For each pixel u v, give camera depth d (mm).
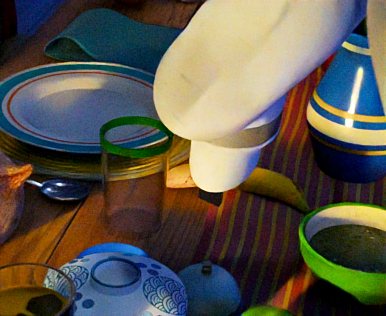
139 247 1006
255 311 829
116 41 1460
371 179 1142
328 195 1119
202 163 747
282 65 592
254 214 1072
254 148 730
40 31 1492
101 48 1425
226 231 1038
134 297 776
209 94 631
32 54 1414
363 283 885
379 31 456
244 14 582
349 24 592
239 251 1007
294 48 582
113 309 765
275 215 1073
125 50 1437
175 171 1101
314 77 1405
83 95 1284
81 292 780
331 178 1154
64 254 986
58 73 1308
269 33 578
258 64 596
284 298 943
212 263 985
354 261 935
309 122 1136
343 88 1092
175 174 1099
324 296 951
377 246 961
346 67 1090
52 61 1398
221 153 732
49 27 1508
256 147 731
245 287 954
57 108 1246
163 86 654
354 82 1085
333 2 574
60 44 1443
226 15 591
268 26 576
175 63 636
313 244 956
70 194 1083
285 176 1149
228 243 1019
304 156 1196
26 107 1232
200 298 875
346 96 1091
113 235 1022
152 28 1524
